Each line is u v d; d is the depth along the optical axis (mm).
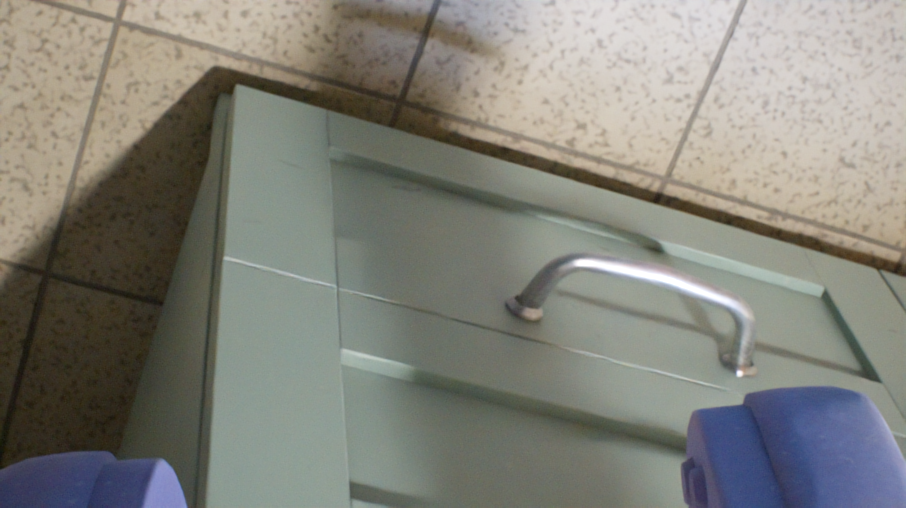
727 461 91
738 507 87
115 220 1171
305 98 1142
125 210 1168
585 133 1172
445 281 892
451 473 738
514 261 966
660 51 1148
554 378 835
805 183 1205
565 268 878
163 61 1120
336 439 715
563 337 880
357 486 703
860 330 1032
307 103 1143
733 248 1084
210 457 671
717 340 944
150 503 95
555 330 884
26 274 1184
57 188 1156
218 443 681
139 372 1229
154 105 1134
